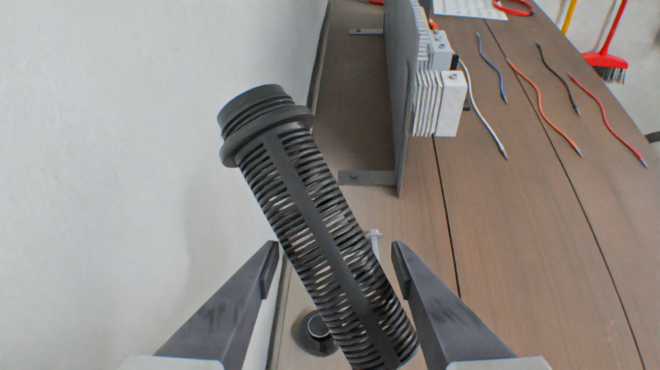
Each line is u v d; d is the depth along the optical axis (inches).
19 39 3.96
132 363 2.89
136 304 6.79
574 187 21.20
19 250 4.13
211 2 9.98
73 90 5.05
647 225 18.91
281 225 5.64
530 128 25.08
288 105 5.45
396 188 21.92
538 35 34.98
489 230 19.52
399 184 20.54
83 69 5.23
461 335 3.47
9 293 3.93
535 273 17.58
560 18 47.58
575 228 19.20
